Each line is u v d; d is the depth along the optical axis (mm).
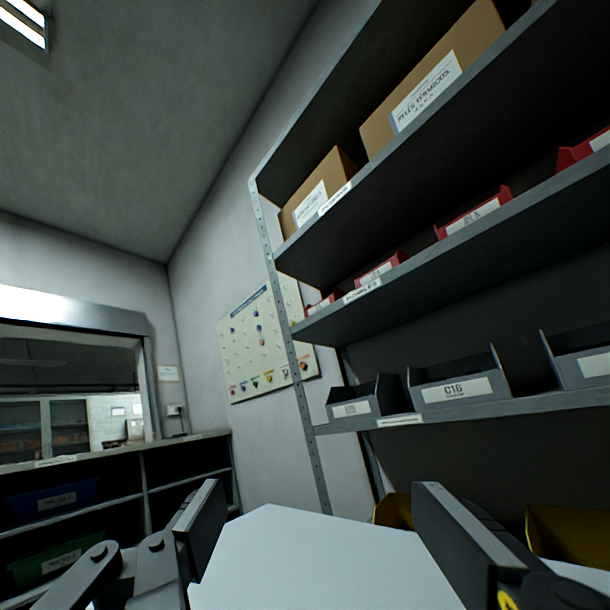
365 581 305
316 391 1176
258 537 478
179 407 2152
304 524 502
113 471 1749
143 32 1082
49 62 1083
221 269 1750
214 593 332
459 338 761
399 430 903
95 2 991
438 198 699
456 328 765
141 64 1172
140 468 1345
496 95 475
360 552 369
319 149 835
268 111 1333
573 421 602
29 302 1598
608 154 342
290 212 858
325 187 743
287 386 1317
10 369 6519
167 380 2199
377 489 970
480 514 69
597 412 575
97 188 1683
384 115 612
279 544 436
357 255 893
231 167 1607
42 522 1040
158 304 2337
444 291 667
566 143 591
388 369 923
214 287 1832
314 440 744
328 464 1143
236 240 1601
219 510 105
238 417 1674
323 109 728
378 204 684
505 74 446
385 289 597
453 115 497
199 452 2099
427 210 736
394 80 690
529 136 566
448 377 669
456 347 767
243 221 1538
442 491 75
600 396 356
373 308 699
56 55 1104
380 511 712
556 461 625
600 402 356
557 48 422
